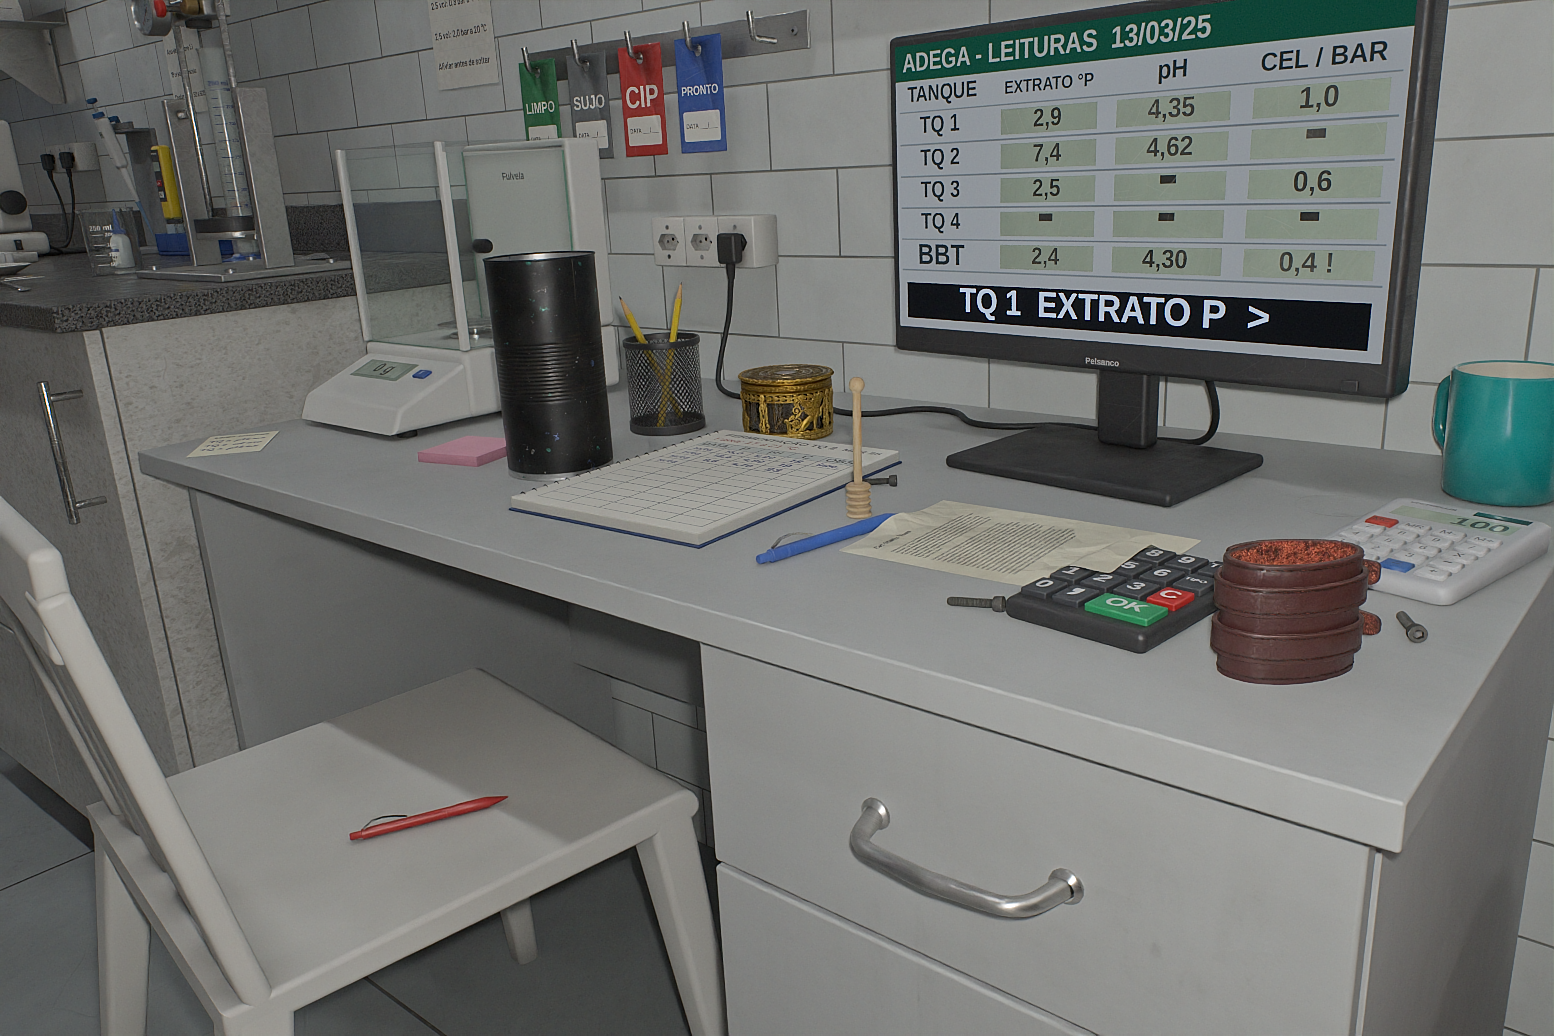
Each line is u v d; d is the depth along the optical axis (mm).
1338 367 864
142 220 2404
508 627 1697
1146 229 947
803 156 1381
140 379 1374
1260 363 906
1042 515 905
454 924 984
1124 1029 644
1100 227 977
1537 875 1053
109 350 1344
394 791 1164
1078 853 635
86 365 1341
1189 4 881
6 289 1570
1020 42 991
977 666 648
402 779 1185
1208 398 1139
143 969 1217
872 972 765
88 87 2598
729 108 1435
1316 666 605
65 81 2668
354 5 1881
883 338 1371
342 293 1537
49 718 1806
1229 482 968
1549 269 934
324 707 1493
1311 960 562
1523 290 949
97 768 1133
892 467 1070
